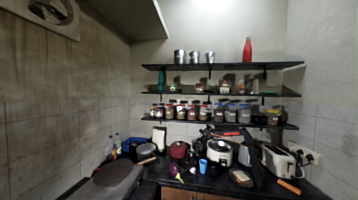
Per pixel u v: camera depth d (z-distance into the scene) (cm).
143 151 96.6
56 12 73.4
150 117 116.3
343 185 64.0
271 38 109.8
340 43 67.3
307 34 87.1
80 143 77.4
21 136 50.4
